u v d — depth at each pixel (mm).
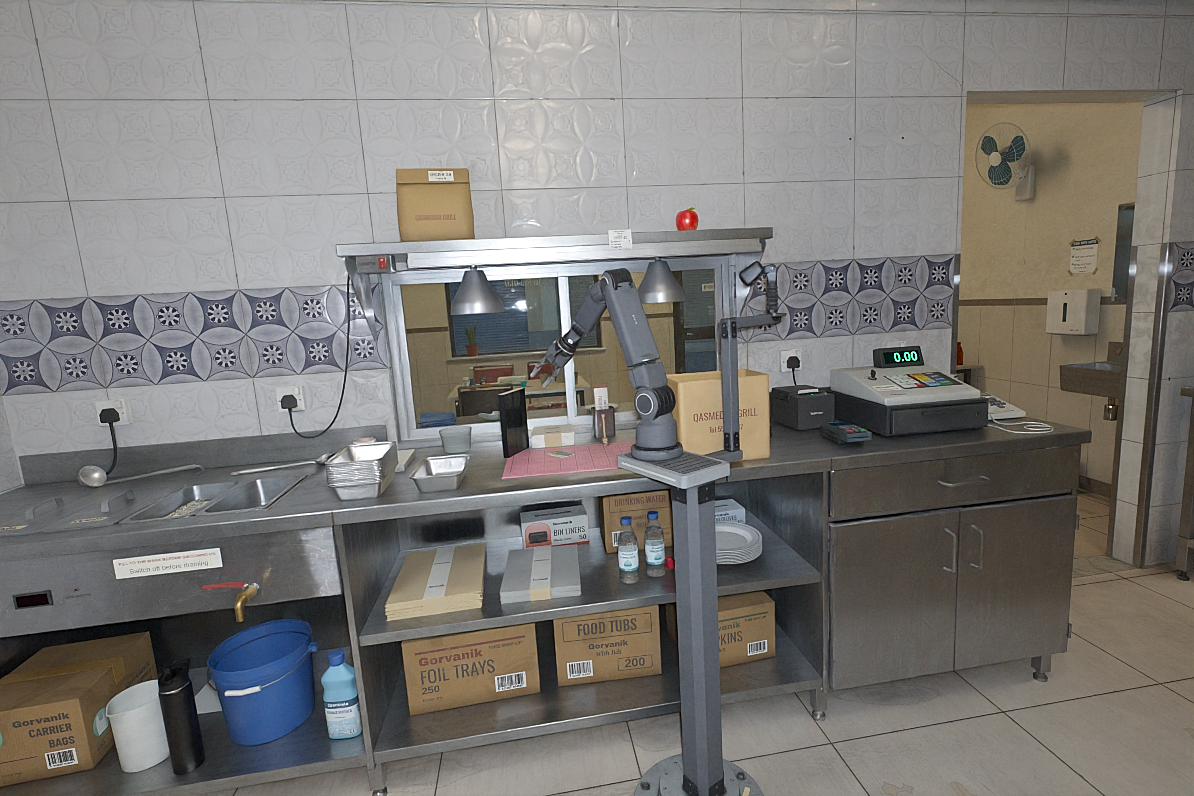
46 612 1388
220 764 1589
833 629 1745
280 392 1946
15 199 1773
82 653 1788
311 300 1948
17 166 1762
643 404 1400
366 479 1495
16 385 1846
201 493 1747
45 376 1855
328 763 1579
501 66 1937
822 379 2290
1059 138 3647
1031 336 3957
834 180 2179
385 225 1950
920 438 1803
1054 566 1842
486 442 2097
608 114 2014
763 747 1750
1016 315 4062
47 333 1838
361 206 1930
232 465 1964
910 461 1694
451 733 1652
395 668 1902
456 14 1892
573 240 1759
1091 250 3500
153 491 1697
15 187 1769
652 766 1645
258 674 1614
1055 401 3819
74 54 1744
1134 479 2668
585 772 1695
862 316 2278
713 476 1316
